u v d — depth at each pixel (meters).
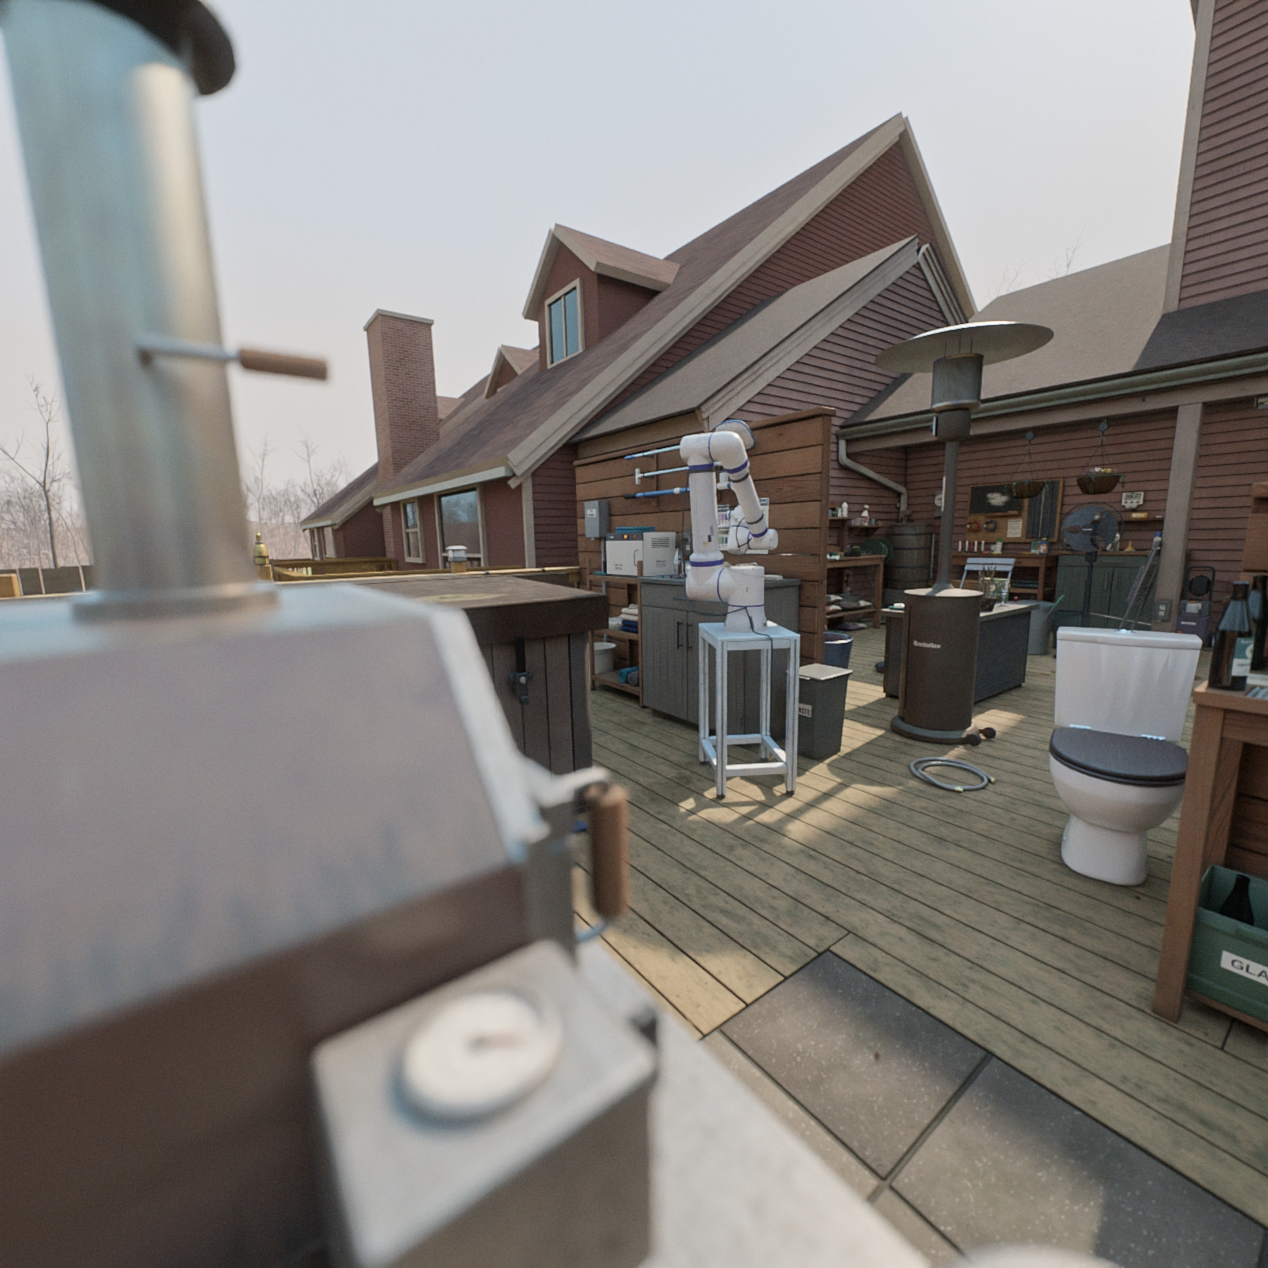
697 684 3.384
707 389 5.998
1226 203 5.226
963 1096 1.205
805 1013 1.422
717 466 3.662
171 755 0.223
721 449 2.484
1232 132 5.147
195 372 0.330
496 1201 0.168
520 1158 0.174
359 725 0.261
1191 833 1.305
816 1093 1.218
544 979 0.241
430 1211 0.160
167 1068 0.188
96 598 0.317
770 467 3.355
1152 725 2.051
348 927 0.217
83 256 0.297
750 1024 1.394
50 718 0.213
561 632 2.244
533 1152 0.176
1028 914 1.769
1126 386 4.909
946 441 3.131
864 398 7.386
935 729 3.228
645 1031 0.249
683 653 3.452
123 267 0.303
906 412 6.479
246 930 0.203
